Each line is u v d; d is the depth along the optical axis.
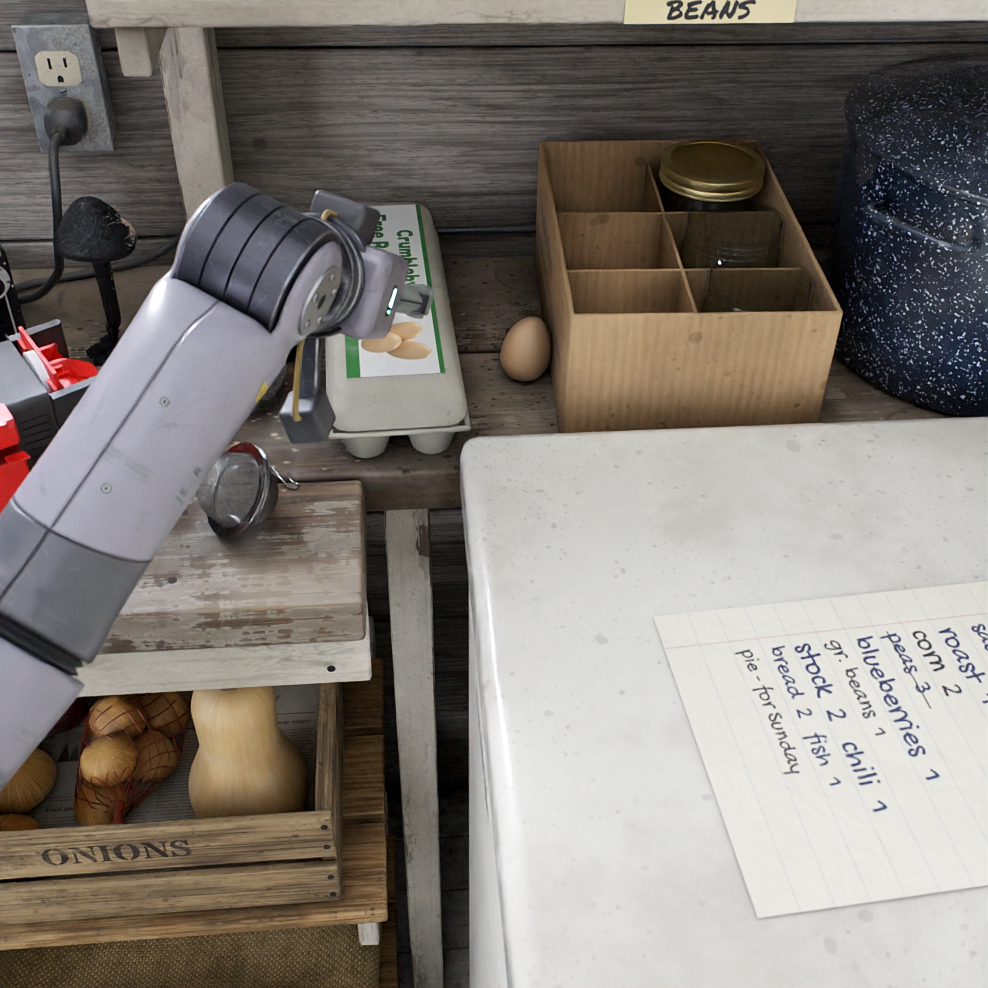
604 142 1.090
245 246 0.580
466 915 1.618
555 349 0.978
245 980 1.329
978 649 0.716
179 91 0.981
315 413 0.702
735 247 1.057
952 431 0.879
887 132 0.933
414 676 1.137
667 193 1.125
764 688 0.689
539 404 0.993
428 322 0.952
